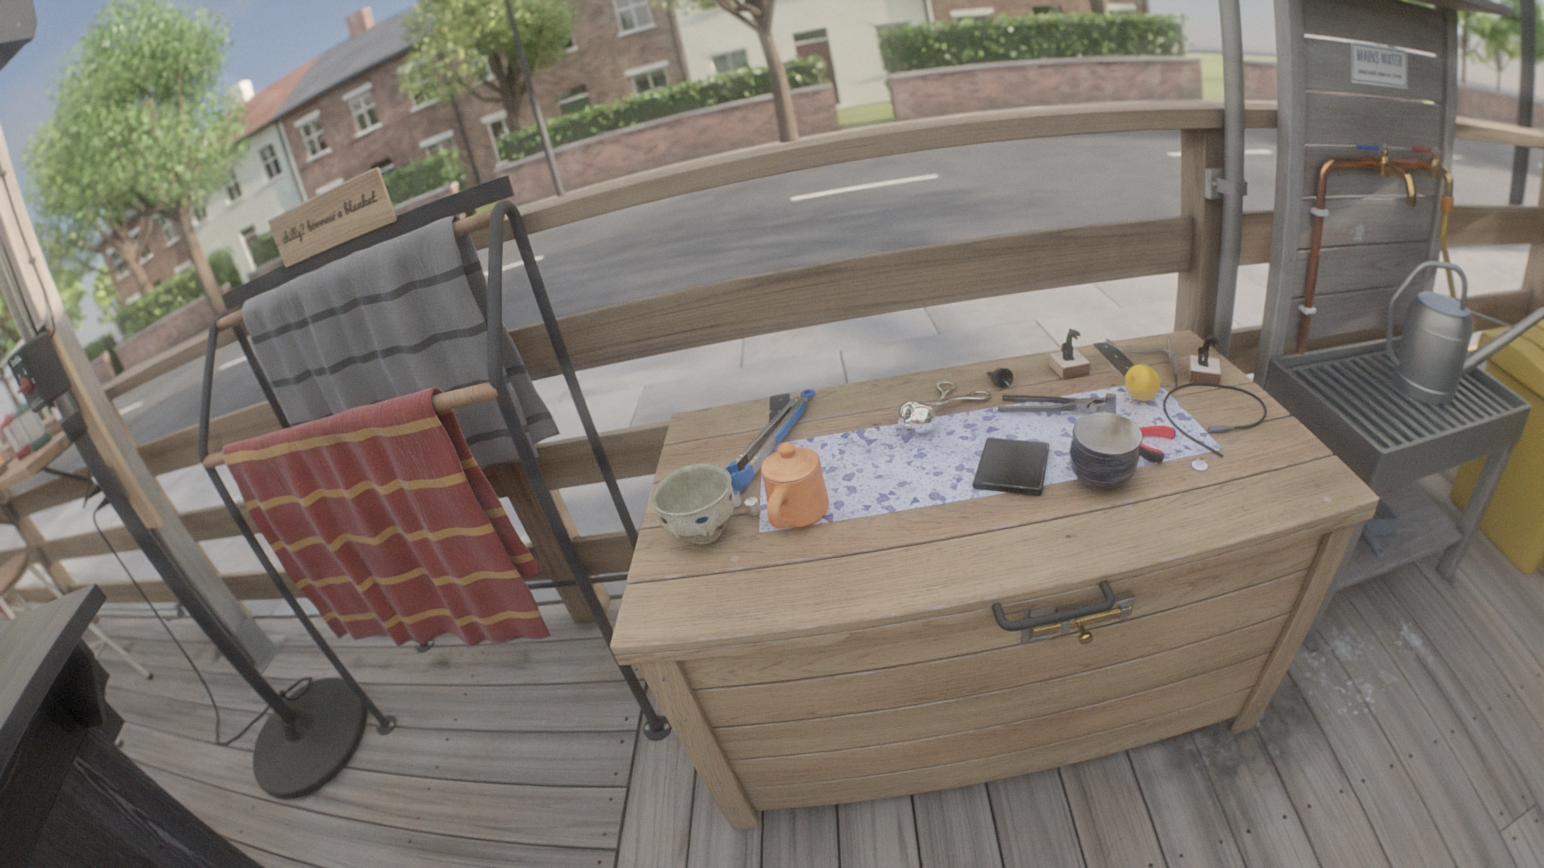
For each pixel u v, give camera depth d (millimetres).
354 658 1659
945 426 1020
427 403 914
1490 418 732
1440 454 774
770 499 826
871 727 893
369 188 990
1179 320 1213
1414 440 772
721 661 812
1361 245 967
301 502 1012
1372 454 807
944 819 1005
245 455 982
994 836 950
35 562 1885
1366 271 990
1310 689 950
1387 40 722
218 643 1163
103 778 565
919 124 1022
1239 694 894
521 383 1188
